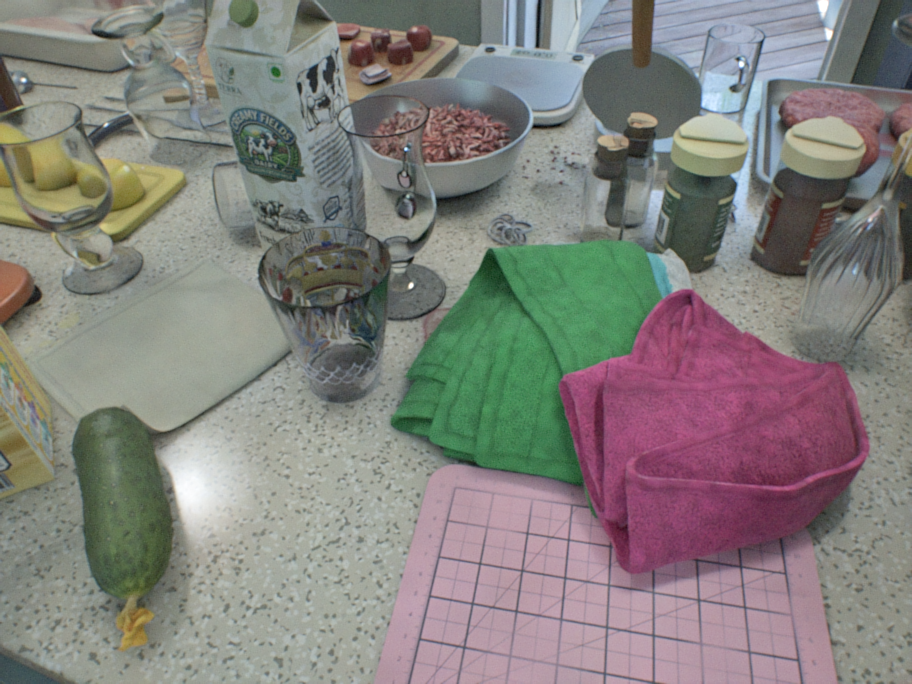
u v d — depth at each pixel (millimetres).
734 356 455
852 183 708
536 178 737
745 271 611
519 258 525
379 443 486
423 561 415
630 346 469
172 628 393
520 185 727
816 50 3248
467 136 690
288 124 490
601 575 405
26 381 481
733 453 399
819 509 404
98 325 579
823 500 401
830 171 530
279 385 529
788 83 850
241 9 453
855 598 393
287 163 514
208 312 588
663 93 627
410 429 484
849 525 427
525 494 447
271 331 567
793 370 452
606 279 506
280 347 551
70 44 972
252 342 559
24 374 482
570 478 440
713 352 455
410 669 370
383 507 448
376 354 493
